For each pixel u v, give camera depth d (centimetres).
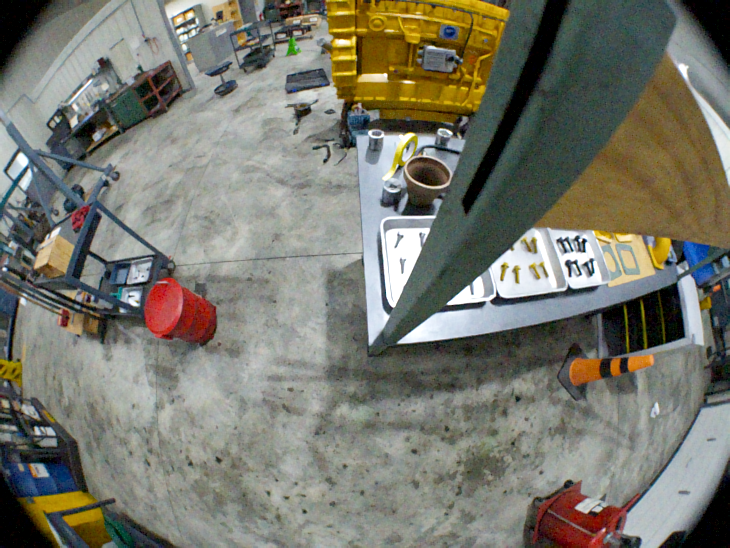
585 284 49.3
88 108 190.7
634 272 50.7
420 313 20.6
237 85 266.4
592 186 5.6
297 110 207.3
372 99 160.8
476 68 127.3
